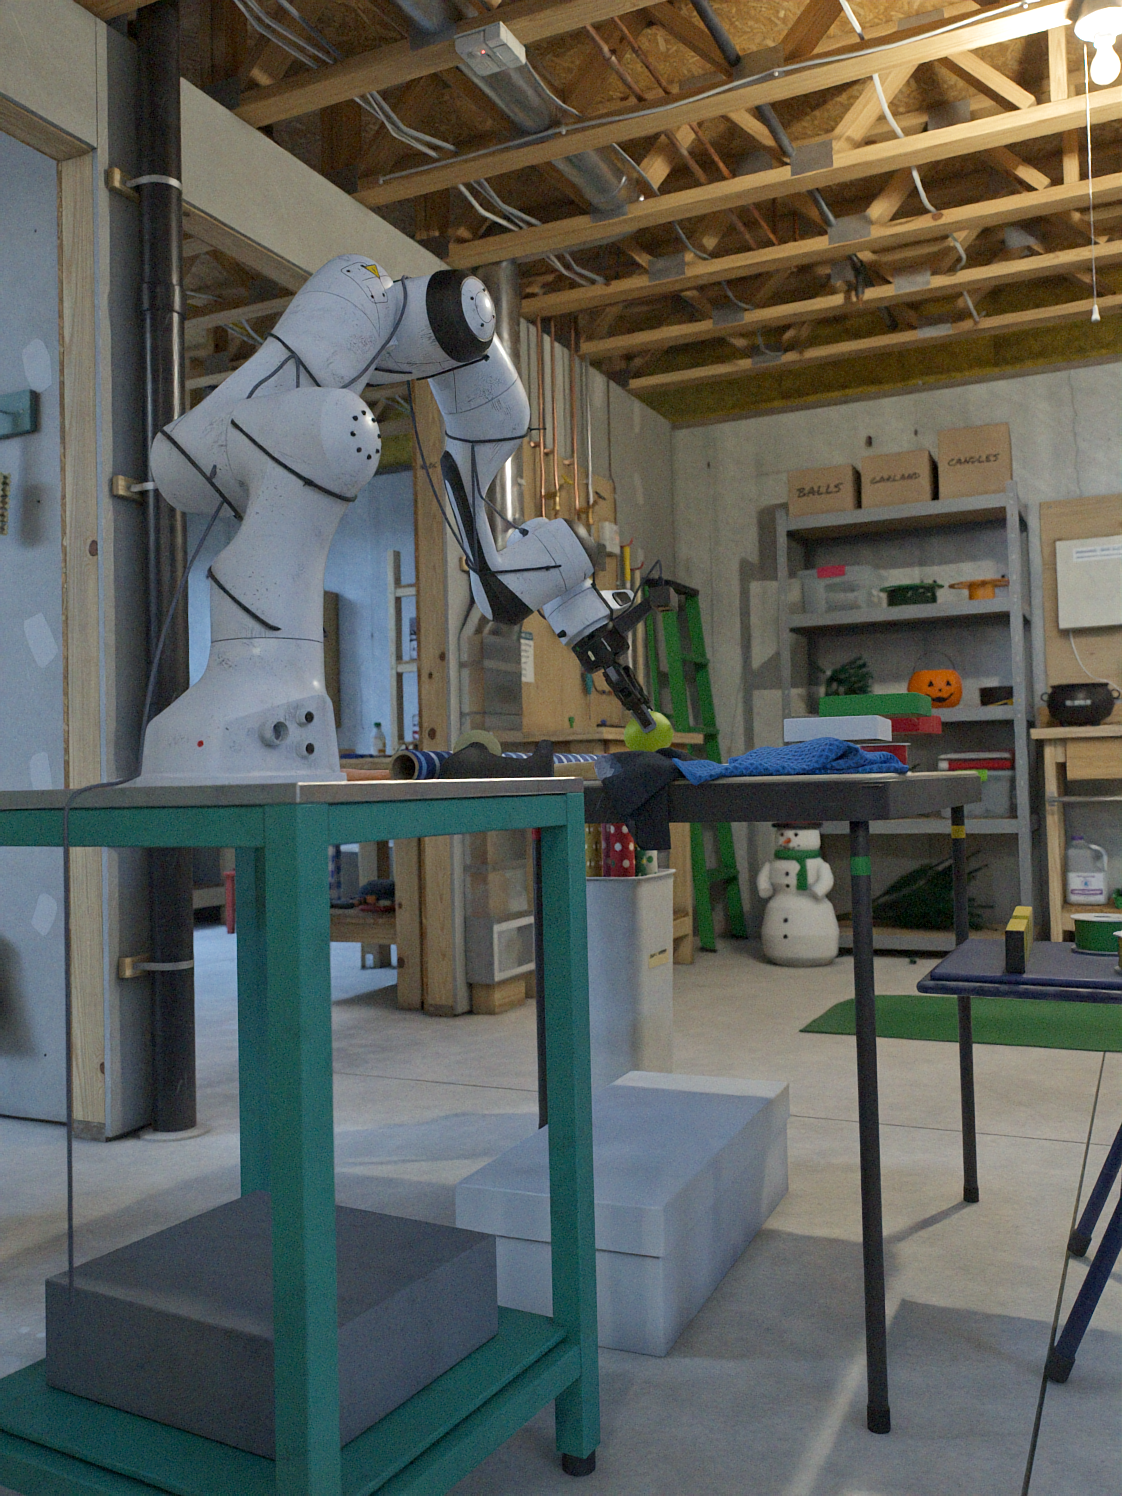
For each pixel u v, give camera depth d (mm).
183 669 2609
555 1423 1284
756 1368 1495
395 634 5887
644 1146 1787
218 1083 3018
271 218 3107
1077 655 4851
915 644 5202
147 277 2615
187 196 2834
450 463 1612
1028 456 5024
